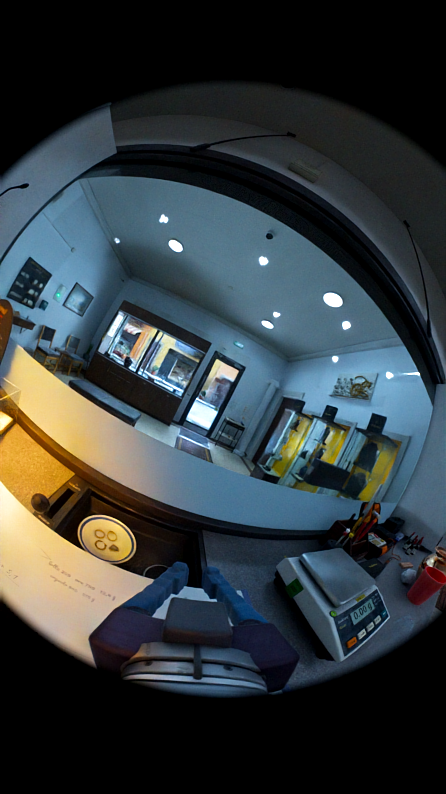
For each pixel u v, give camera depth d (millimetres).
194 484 320
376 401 1911
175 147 197
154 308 4338
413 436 1188
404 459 1181
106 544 178
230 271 2560
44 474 177
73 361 2981
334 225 352
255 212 1265
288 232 1369
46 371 242
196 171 297
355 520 396
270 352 5077
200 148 208
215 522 318
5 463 112
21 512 79
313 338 3335
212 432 4852
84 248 1898
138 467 296
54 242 1180
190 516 304
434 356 510
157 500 310
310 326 2996
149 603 52
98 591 67
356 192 411
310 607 98
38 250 990
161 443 304
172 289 4131
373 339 2192
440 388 564
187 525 294
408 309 442
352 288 1625
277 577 193
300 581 153
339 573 152
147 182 994
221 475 330
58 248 1344
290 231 1343
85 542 148
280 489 361
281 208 386
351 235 361
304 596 123
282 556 281
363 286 541
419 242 584
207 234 1861
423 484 464
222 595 86
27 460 165
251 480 344
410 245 548
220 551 254
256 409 5062
